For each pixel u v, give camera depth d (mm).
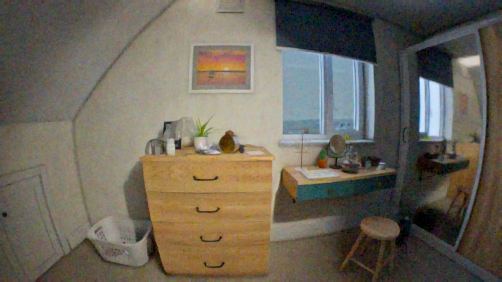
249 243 1051
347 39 1432
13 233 462
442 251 946
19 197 584
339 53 1437
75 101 1085
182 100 1337
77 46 767
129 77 1251
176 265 1009
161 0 1094
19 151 621
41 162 824
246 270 1076
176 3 1224
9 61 366
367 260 1156
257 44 1360
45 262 655
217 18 1291
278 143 1460
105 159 1292
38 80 627
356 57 1462
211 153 1021
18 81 483
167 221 969
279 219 1555
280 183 1515
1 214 406
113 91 1242
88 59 936
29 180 693
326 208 1608
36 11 362
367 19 1420
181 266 1014
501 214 514
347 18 1414
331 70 1599
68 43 686
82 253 988
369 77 1586
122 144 1304
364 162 1417
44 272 613
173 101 1328
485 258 538
